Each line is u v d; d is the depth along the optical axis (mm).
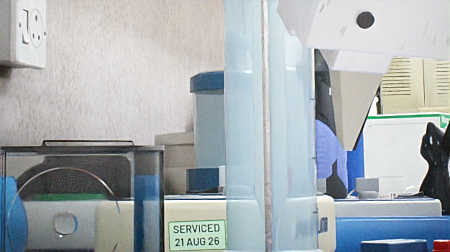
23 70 1507
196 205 742
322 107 1266
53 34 1625
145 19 2108
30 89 1529
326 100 1270
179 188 1824
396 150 2094
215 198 746
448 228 952
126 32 1983
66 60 1674
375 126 2118
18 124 1482
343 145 459
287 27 425
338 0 400
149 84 2116
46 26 1598
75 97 1706
